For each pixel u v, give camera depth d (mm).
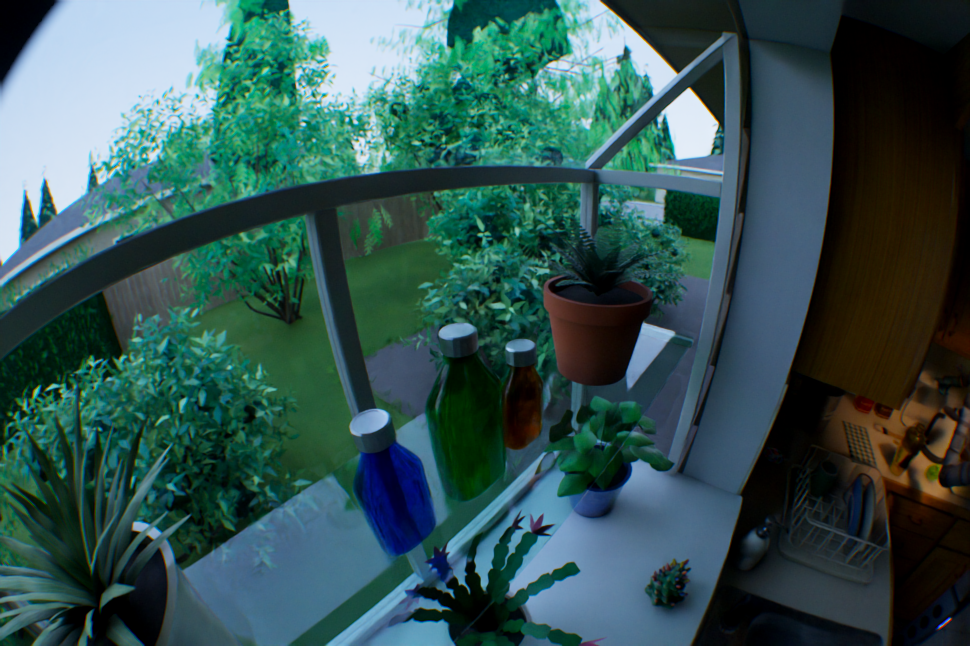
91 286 126
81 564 80
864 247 436
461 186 395
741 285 573
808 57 303
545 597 569
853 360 524
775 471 978
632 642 479
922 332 398
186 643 104
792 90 356
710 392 696
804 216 448
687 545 639
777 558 712
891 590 502
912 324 411
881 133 316
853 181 400
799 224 460
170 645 89
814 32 237
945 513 661
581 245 486
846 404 1249
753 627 621
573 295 498
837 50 285
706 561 600
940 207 287
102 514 109
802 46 297
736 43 351
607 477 656
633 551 643
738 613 553
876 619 456
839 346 537
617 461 629
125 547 108
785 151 419
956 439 555
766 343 582
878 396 504
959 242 558
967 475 454
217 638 140
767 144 433
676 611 518
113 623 64
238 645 168
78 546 81
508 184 459
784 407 1269
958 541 599
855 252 452
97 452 121
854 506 622
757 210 498
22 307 69
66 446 97
